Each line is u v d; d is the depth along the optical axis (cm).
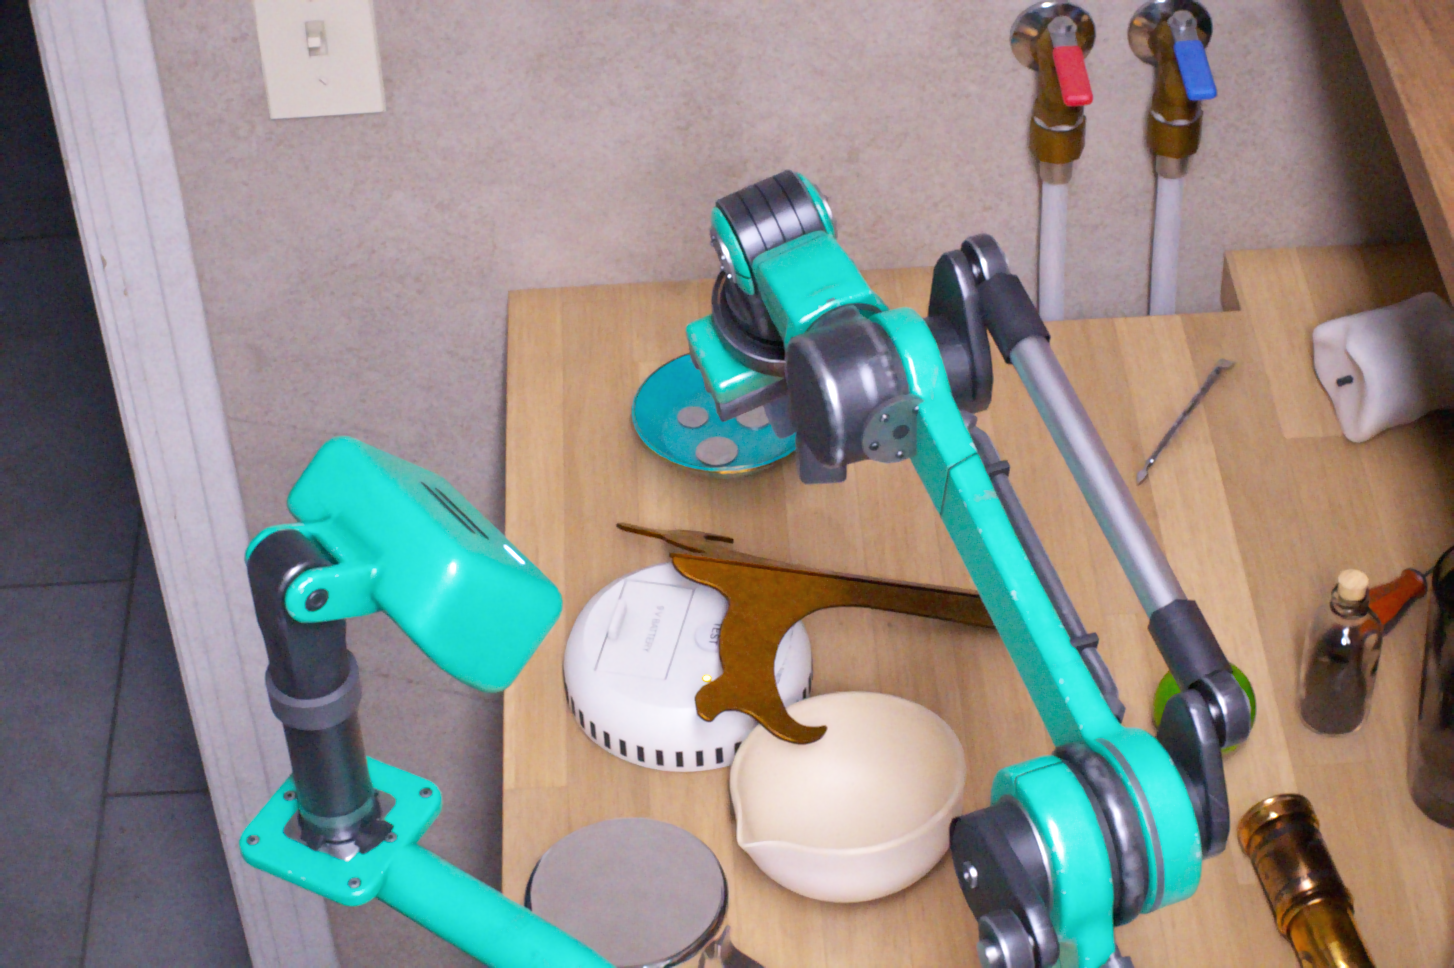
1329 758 153.1
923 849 142.6
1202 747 96.0
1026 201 181.5
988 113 176.8
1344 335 168.7
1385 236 184.5
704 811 152.3
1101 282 186.2
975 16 171.9
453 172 178.1
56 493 320.6
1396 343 167.0
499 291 184.6
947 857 149.4
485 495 196.5
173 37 170.4
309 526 103.5
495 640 103.8
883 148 178.3
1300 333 178.4
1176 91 169.3
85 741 293.3
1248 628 160.3
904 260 184.3
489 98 174.5
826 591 155.9
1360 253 183.9
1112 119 177.4
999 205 181.6
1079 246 184.1
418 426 192.0
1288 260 183.6
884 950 145.2
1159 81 170.9
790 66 173.9
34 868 281.2
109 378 334.6
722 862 149.7
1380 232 184.2
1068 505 168.0
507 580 102.9
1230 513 167.0
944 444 105.6
